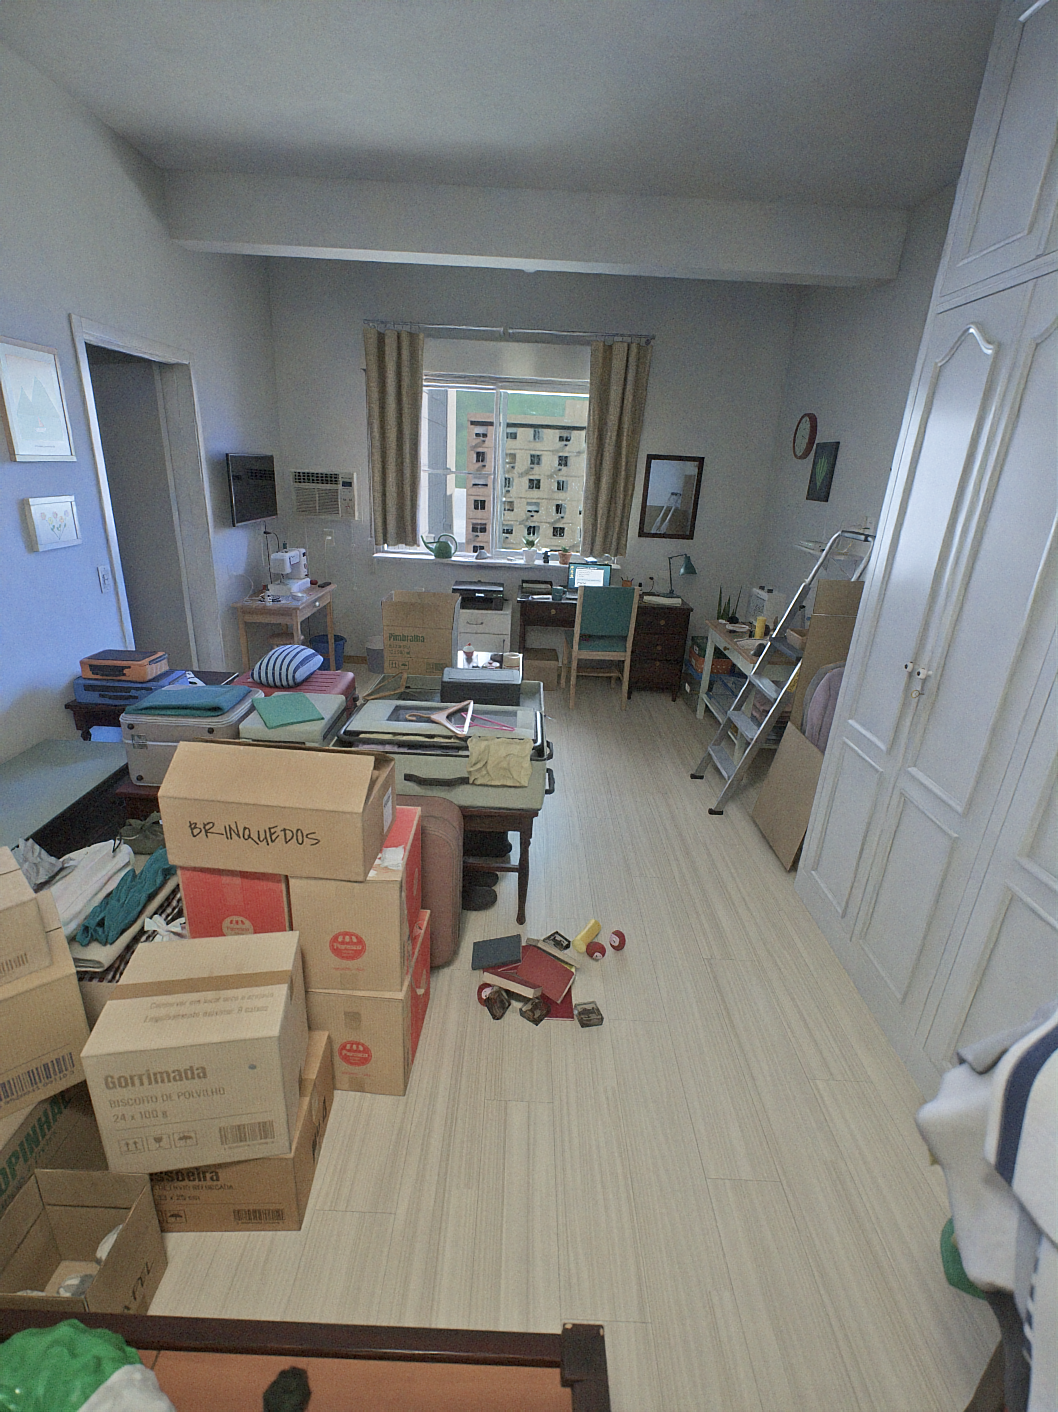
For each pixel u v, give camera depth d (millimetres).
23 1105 1325
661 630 4835
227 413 4066
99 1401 900
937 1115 899
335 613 5421
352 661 5550
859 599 2926
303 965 1692
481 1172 1642
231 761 1594
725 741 4356
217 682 3021
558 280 4565
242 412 4276
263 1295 1382
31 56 2341
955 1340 1368
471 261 3445
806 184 3040
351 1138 1707
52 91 2499
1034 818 1542
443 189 3251
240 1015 1334
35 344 2445
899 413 3273
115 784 2416
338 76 2365
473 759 2194
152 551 4022
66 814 2128
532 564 5081
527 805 2305
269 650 4941
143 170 3090
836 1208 1603
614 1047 2016
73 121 2618
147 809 2372
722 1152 1721
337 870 1582
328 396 4844
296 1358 1049
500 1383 1033
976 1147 851
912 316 3202
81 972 1840
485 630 4976
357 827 1535
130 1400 911
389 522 4860
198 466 3753
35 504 2486
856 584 2907
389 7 1987
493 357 4641
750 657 3669
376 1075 1804
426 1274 1432
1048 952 1494
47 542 2564
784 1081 1932
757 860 3032
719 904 2709
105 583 2944
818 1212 1592
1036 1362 683
